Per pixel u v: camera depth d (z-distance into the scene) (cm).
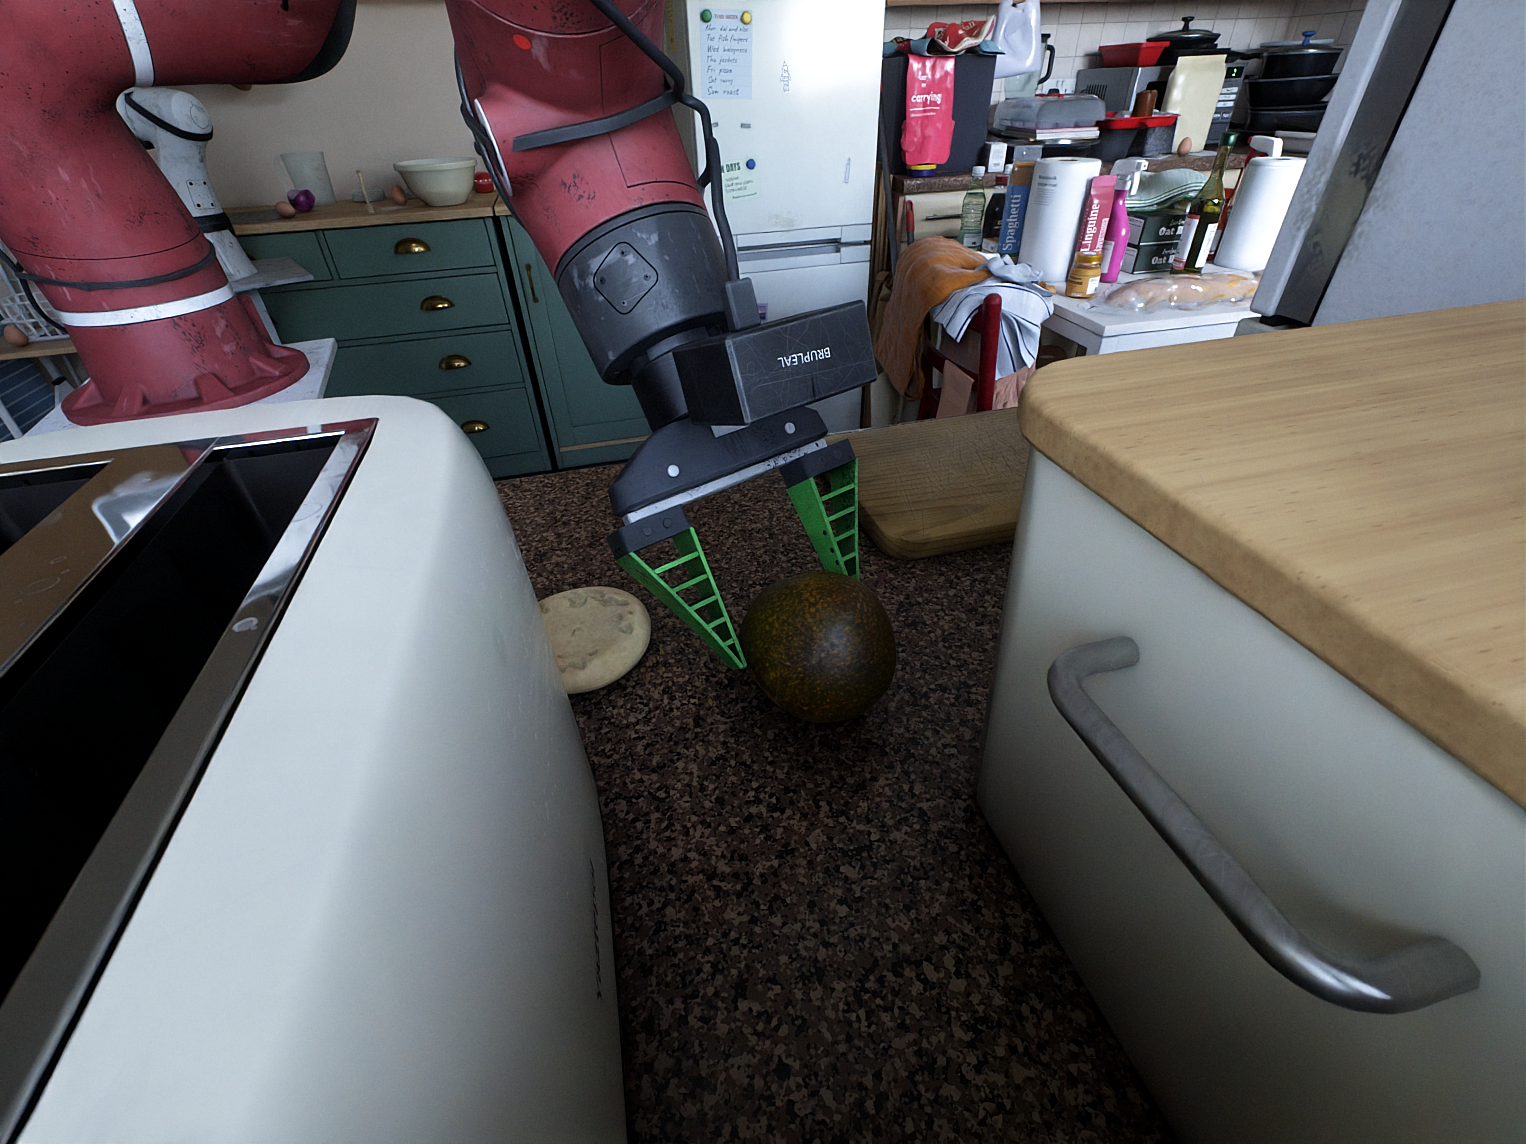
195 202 157.4
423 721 10.9
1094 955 22.3
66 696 12.0
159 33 49.3
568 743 22.4
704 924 26.0
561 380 237.1
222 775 9.2
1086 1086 21.5
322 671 10.8
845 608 29.4
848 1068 22.1
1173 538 14.9
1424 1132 12.4
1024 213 170.9
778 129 192.1
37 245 54.6
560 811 18.6
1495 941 10.6
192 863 8.1
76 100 50.1
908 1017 23.2
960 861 27.7
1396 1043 12.6
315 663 11.0
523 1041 11.6
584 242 29.6
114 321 59.0
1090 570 18.5
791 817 29.7
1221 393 18.9
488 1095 9.7
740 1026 23.2
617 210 29.1
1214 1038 17.4
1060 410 18.3
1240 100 283.8
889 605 41.3
